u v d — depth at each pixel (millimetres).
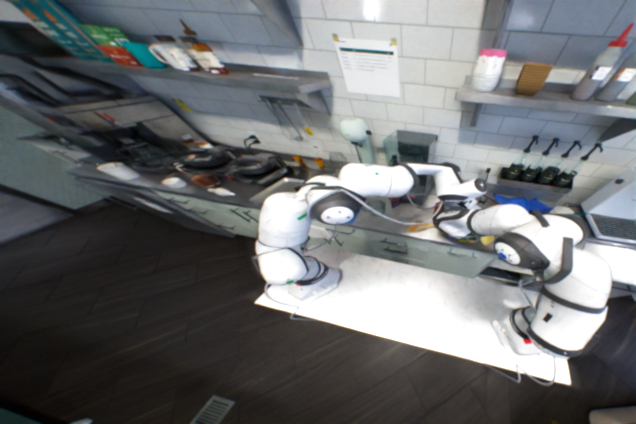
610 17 568
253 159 1159
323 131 1168
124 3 799
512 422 1059
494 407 1099
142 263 1641
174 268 1623
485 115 887
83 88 1071
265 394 1088
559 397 1146
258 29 780
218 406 1080
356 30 717
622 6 548
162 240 1827
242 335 1293
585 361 1288
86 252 1690
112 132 1056
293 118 1130
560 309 400
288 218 424
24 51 912
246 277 1598
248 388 1103
